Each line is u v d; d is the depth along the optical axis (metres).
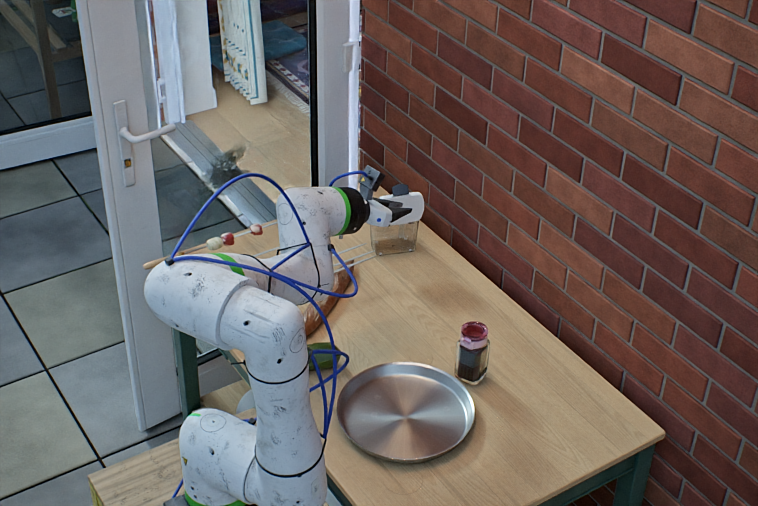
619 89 2.301
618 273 2.486
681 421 2.460
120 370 3.655
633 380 2.562
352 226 2.348
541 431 2.432
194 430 2.125
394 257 2.932
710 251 2.220
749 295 2.167
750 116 2.028
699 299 2.291
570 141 2.488
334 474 2.321
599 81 2.345
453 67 2.801
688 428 2.445
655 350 2.459
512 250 2.828
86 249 4.184
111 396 3.557
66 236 4.249
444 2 2.748
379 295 2.802
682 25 2.099
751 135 2.039
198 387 3.149
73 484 3.260
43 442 3.392
